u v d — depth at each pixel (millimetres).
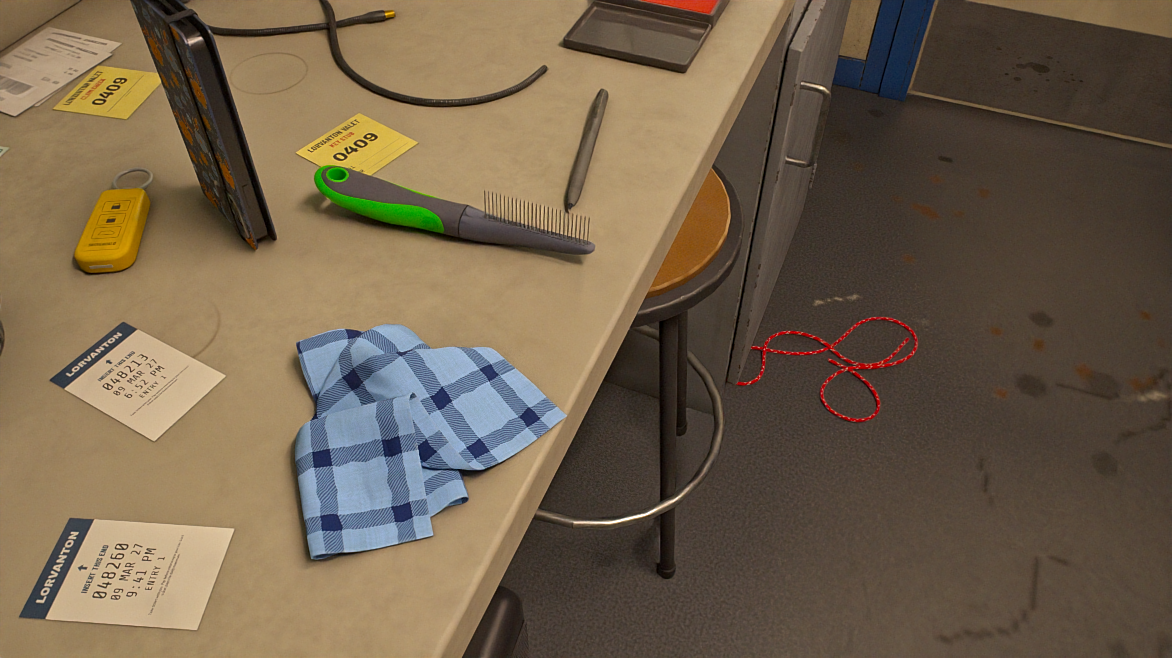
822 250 1944
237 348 552
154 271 597
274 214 636
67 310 573
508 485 487
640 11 810
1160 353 1750
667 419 1185
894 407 1661
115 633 432
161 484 487
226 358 547
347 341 536
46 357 547
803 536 1483
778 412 1653
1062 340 1772
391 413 481
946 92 2283
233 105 533
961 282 1879
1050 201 2054
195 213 636
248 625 434
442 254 608
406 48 782
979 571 1442
